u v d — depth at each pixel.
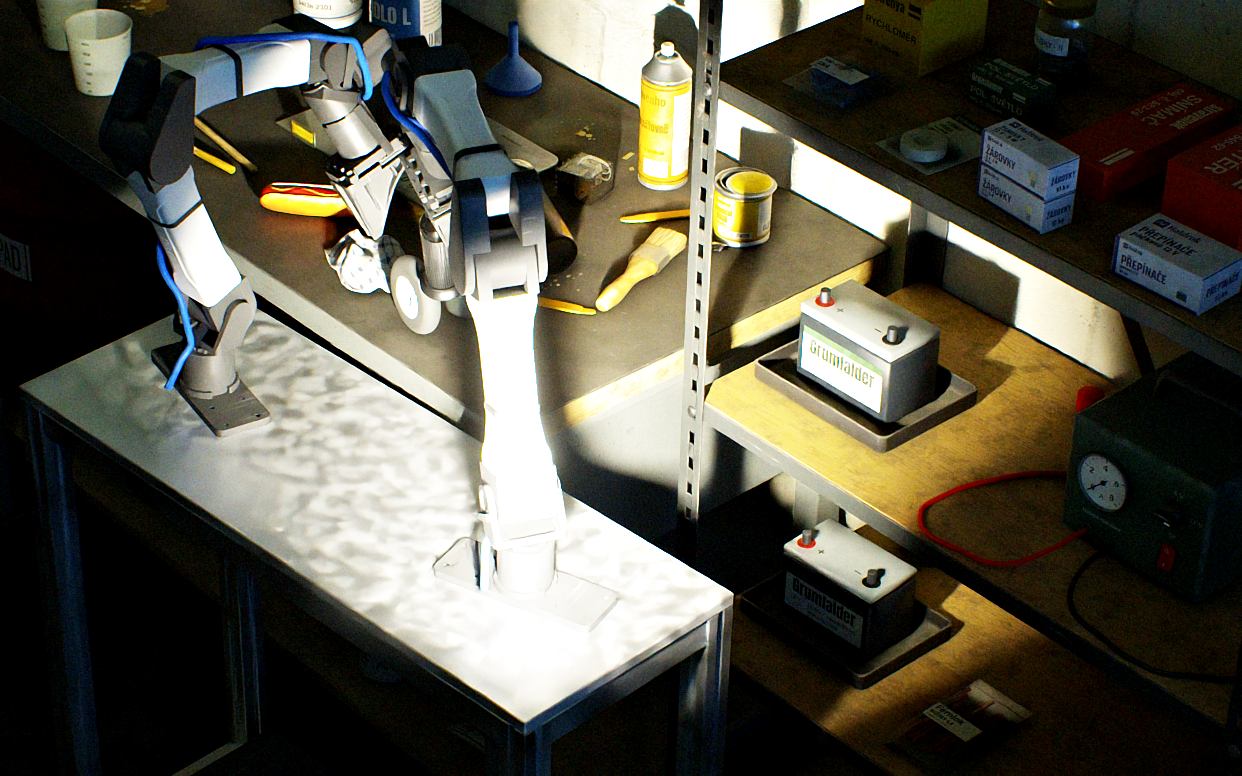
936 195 3.180
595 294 3.785
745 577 4.427
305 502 3.433
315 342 3.852
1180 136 3.221
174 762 4.358
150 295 4.986
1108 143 3.199
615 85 4.224
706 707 3.373
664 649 3.263
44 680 4.503
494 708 3.153
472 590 3.304
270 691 4.495
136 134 3.340
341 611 3.299
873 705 3.726
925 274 3.872
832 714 3.710
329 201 3.901
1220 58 3.378
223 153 4.055
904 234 3.886
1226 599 3.333
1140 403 3.353
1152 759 3.656
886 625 3.783
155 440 3.527
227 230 3.890
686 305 3.573
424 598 3.292
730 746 4.226
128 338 3.705
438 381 3.614
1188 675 3.213
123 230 4.892
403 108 3.305
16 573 4.716
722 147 4.098
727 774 4.368
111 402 3.589
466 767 4.109
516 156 4.032
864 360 3.564
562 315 3.742
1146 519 3.310
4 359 5.108
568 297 3.777
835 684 3.758
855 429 3.559
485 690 3.166
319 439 3.537
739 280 3.821
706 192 3.465
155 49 4.296
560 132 4.127
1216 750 3.673
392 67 3.375
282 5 4.420
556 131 4.129
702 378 3.603
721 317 3.748
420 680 3.238
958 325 3.784
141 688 4.493
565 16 4.252
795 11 3.884
